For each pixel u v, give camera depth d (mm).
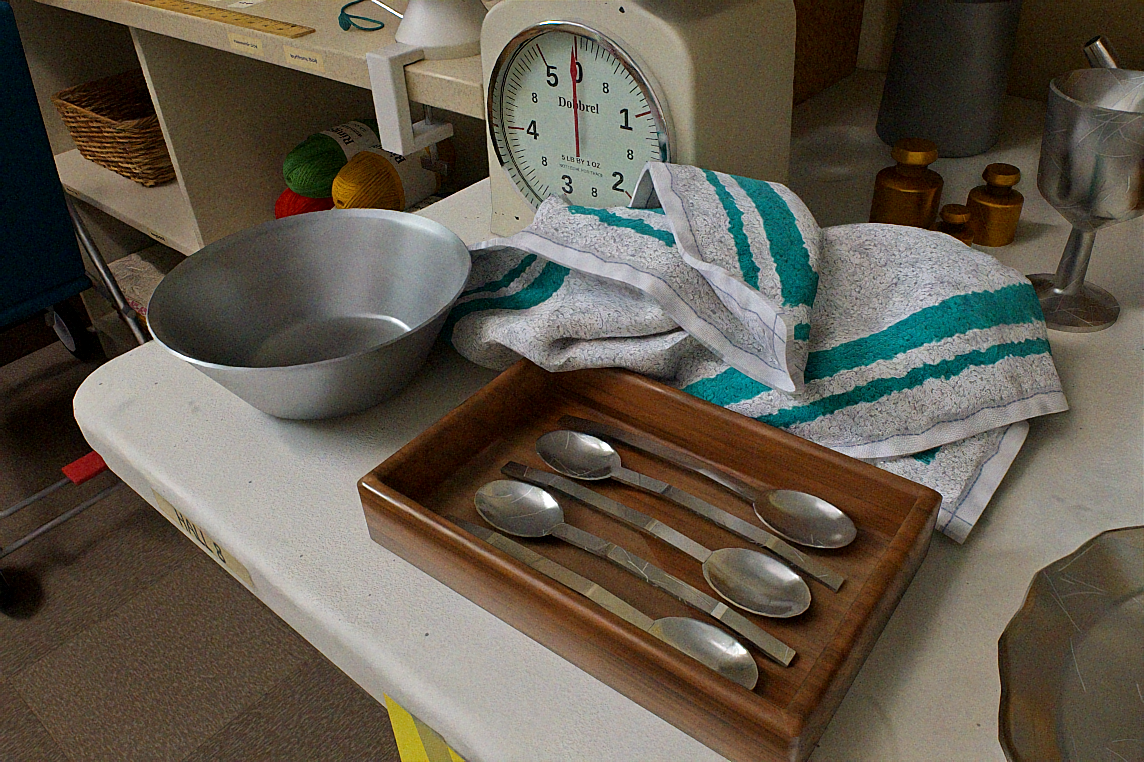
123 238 1798
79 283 1429
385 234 514
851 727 303
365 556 378
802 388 384
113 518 1475
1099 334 484
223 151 1226
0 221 1272
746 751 284
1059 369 461
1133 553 345
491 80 533
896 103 689
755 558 352
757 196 441
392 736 1126
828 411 396
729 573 350
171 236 1330
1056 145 447
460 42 751
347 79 808
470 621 348
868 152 703
